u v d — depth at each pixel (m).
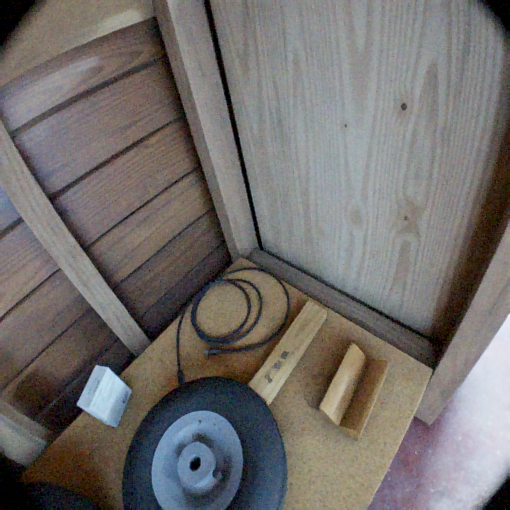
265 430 0.396
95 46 0.472
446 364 0.429
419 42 0.283
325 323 0.565
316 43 0.366
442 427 0.559
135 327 0.643
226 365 0.545
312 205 0.558
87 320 0.646
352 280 0.603
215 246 0.895
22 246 0.491
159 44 0.559
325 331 0.553
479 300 0.326
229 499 0.343
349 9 0.312
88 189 0.556
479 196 0.330
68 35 0.355
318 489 0.382
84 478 0.438
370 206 0.462
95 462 0.456
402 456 0.542
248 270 0.704
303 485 0.390
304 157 0.502
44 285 0.546
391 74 0.325
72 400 0.676
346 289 0.636
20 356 0.544
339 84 0.379
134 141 0.595
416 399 0.436
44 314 0.562
